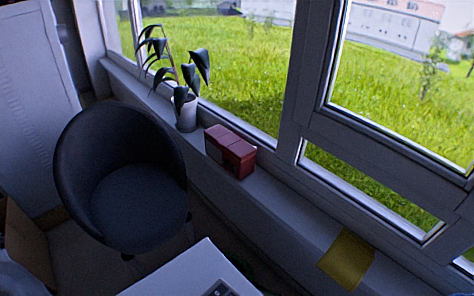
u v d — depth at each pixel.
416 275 0.452
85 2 1.937
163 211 0.774
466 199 0.300
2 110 0.696
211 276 0.357
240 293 0.331
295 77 0.561
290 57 0.548
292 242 0.797
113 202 0.784
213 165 0.870
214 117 0.971
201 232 1.202
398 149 0.402
